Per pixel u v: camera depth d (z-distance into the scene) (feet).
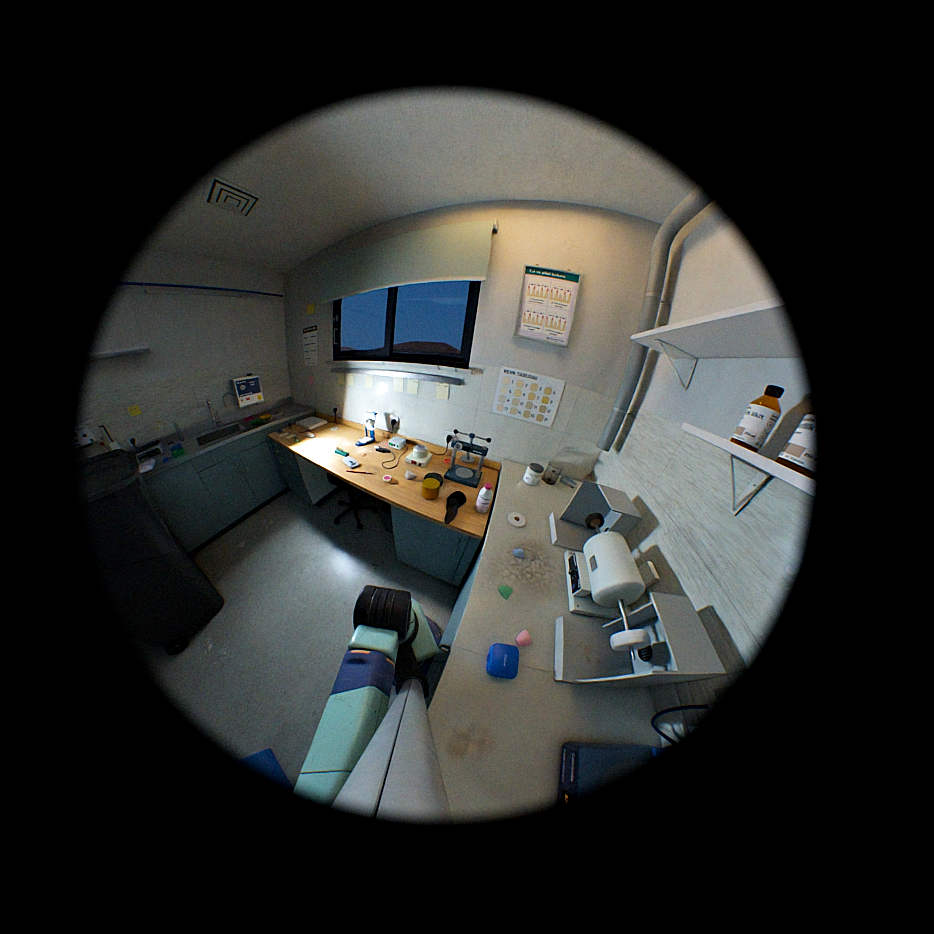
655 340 1.158
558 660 0.845
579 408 2.966
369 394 4.708
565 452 3.432
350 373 4.627
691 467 1.033
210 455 2.830
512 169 0.979
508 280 2.422
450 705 0.646
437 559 3.354
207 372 3.000
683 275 0.849
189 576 1.397
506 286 2.491
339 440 4.571
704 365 0.876
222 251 1.644
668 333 0.916
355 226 2.394
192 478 2.420
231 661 1.217
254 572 2.936
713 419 0.812
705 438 0.612
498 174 1.110
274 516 4.619
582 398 2.867
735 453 0.396
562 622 1.091
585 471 3.398
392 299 3.447
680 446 1.217
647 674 0.322
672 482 1.256
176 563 1.219
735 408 0.585
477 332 3.094
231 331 3.219
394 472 3.637
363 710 0.354
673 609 0.540
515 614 1.285
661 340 1.102
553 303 2.322
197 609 1.370
